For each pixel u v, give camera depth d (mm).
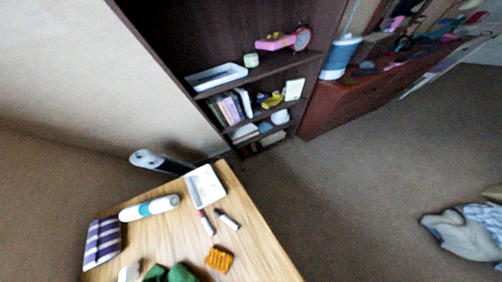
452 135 1231
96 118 632
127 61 506
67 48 418
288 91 808
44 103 505
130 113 683
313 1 503
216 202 503
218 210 471
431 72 1319
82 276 415
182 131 964
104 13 393
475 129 1233
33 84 451
